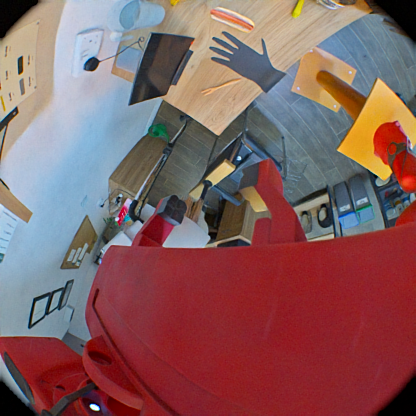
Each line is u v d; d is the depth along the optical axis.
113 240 0.532
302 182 1.753
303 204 1.860
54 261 0.791
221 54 0.346
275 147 1.508
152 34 0.212
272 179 0.065
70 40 0.145
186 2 0.195
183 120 1.454
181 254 0.055
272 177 0.066
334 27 0.135
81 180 0.813
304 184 1.766
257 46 0.296
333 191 1.665
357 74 0.567
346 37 0.361
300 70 0.797
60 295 1.038
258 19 0.216
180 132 0.991
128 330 0.052
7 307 0.222
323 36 0.182
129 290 0.064
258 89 0.418
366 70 0.483
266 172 0.063
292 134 1.317
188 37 0.285
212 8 0.211
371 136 0.339
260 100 1.156
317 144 1.287
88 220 1.281
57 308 1.013
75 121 0.450
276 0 0.138
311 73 0.777
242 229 1.704
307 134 1.251
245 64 0.357
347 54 0.482
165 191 2.807
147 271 0.062
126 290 0.066
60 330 1.184
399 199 0.789
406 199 0.703
